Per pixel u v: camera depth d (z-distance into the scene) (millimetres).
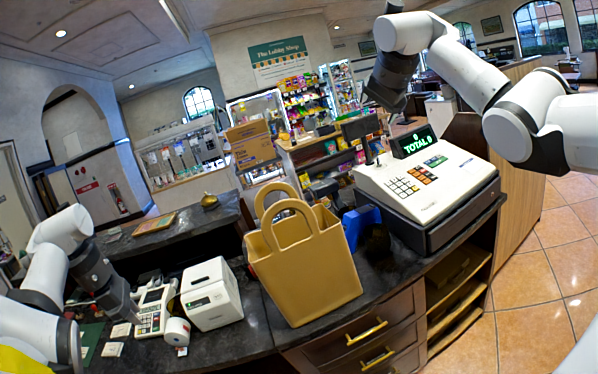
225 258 796
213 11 3264
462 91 308
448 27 348
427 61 351
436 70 344
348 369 507
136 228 758
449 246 587
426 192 659
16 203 923
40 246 140
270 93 4217
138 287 629
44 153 1486
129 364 281
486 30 6832
